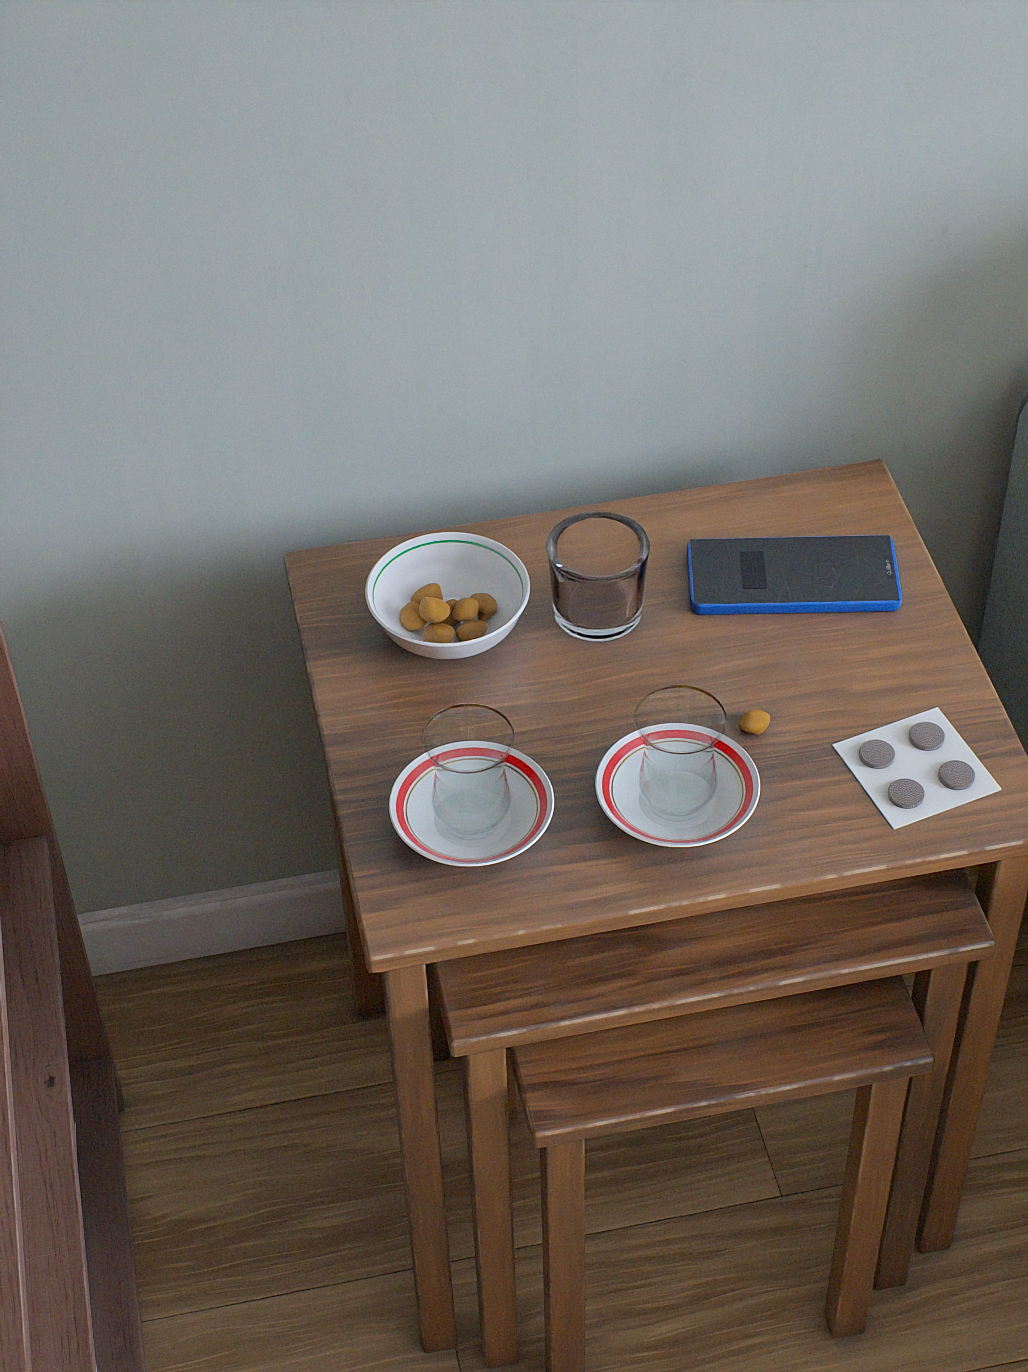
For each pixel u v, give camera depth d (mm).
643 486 1921
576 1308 1805
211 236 1662
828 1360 1921
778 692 1673
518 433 1852
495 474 1878
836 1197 2026
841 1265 1856
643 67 1636
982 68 1695
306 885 2186
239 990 2194
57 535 1830
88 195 1618
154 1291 1979
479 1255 1790
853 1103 2092
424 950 1524
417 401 1808
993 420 1949
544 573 1764
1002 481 2002
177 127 1594
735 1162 2052
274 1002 2183
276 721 2030
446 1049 2120
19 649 1908
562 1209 1696
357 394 1791
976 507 2019
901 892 1640
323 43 1571
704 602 1723
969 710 1656
